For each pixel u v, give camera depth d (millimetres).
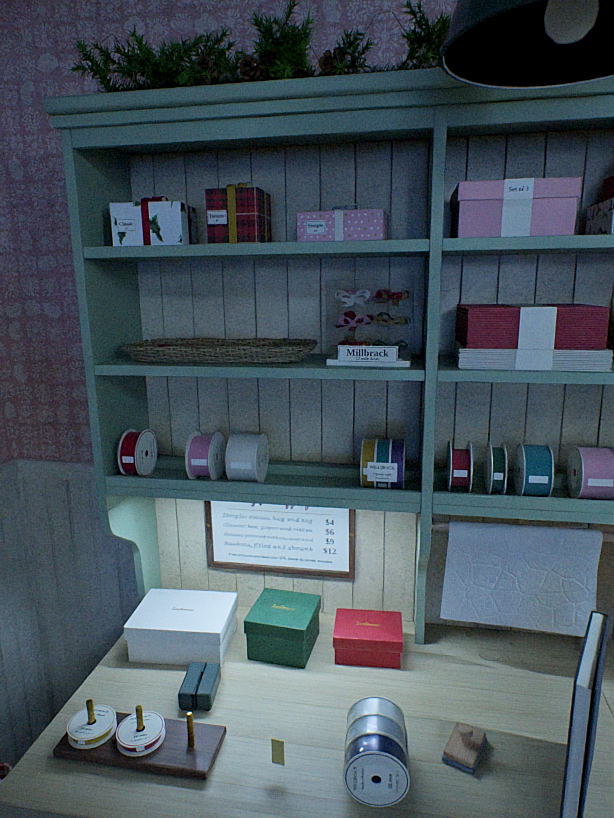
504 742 1067
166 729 1080
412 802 946
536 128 1125
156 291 1372
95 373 1193
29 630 1640
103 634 1643
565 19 652
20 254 1430
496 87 815
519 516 1099
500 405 1287
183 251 1102
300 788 975
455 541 1176
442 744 1064
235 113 1015
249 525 1459
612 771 1001
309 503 1172
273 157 1256
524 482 1100
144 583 1449
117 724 1094
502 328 1053
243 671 1269
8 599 1549
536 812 926
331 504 1163
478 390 1288
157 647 1288
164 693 1204
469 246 1008
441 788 972
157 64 1110
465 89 942
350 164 1231
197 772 987
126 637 1287
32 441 1544
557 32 667
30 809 946
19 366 1500
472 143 1180
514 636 1383
